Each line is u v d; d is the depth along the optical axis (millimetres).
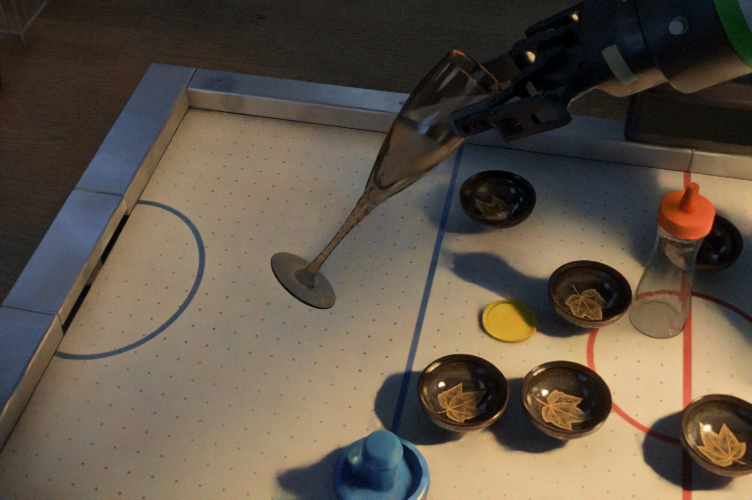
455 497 1051
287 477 1067
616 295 1215
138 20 3042
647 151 1391
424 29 3011
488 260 1285
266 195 1367
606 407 1084
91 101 2770
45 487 1058
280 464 1078
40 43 2960
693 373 1162
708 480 1065
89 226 1275
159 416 1120
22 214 2462
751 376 1159
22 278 1214
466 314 1223
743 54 679
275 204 1355
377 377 1157
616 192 1373
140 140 1391
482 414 1104
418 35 2989
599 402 1104
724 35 674
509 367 1167
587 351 1184
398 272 1270
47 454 1085
